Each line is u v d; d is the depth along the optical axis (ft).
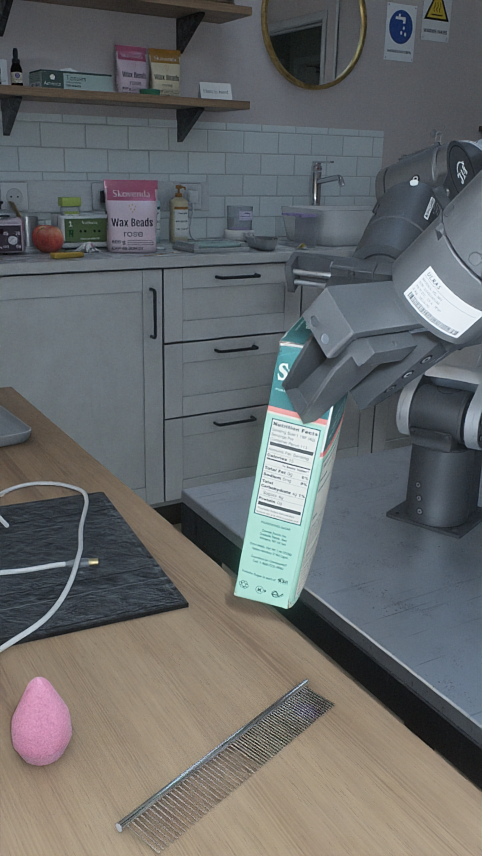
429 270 1.224
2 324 7.080
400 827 1.589
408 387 2.866
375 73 10.205
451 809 1.637
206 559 2.650
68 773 1.710
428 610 2.358
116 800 1.641
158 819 1.596
